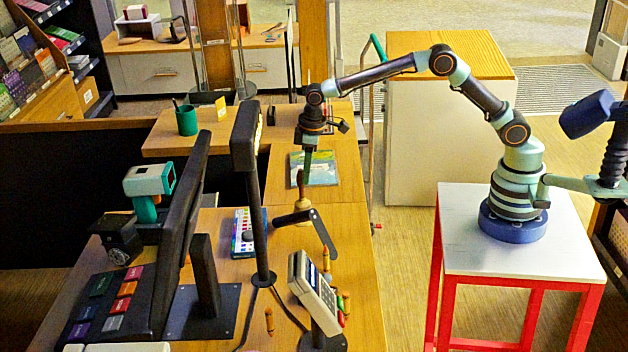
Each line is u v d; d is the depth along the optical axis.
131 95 4.640
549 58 4.991
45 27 4.052
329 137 1.901
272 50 4.350
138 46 4.451
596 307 1.332
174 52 4.370
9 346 2.362
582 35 5.493
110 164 2.278
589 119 0.810
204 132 1.162
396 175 3.009
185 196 0.956
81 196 2.364
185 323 1.180
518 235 1.393
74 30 4.150
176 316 1.199
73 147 2.237
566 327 2.295
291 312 1.200
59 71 3.506
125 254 1.324
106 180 2.319
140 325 1.112
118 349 0.962
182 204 0.935
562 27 5.746
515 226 1.396
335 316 1.033
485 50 2.976
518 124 1.285
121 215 1.341
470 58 2.882
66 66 3.587
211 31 2.941
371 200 2.716
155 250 1.411
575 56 5.001
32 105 3.187
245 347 1.123
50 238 2.487
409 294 2.508
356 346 1.110
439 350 1.494
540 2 6.618
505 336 2.270
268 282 1.281
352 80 1.266
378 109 4.229
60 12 4.080
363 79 1.262
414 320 2.371
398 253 2.759
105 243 1.332
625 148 0.818
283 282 1.284
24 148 2.241
